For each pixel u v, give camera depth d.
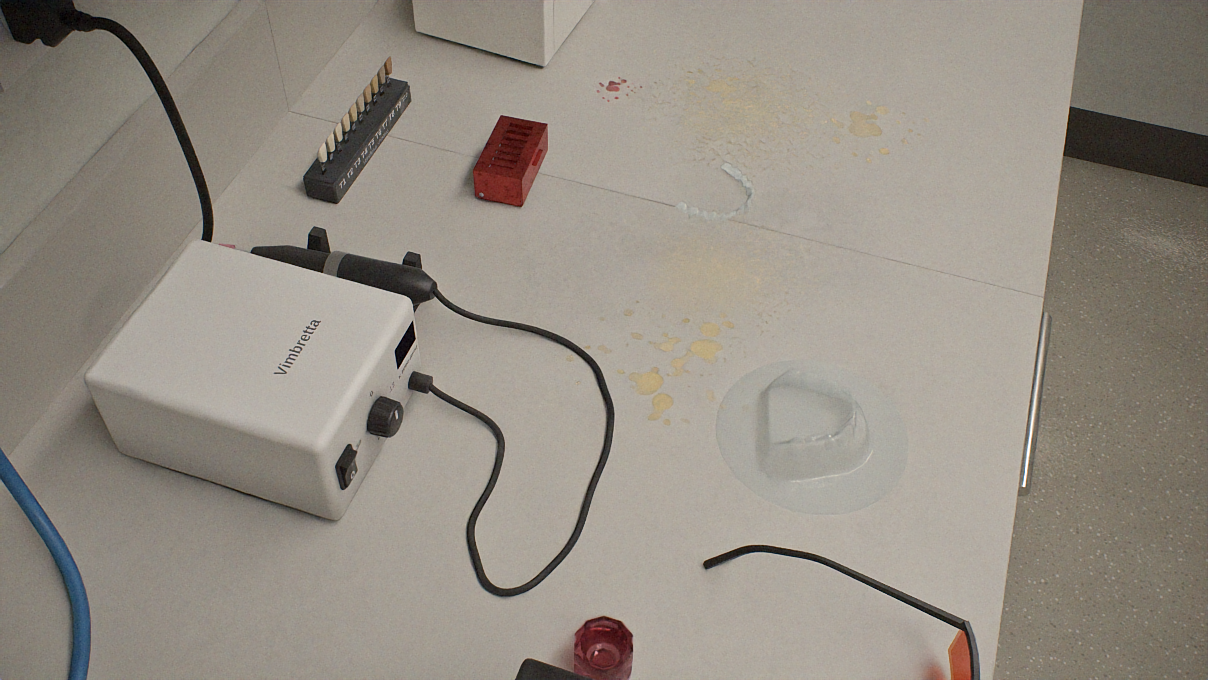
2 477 0.654
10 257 0.693
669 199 0.883
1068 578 1.660
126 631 0.651
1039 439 1.815
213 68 0.824
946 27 1.031
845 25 1.030
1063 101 0.968
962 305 0.820
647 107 0.952
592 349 0.788
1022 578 1.659
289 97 0.935
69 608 0.659
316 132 0.925
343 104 0.947
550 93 0.961
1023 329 0.807
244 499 0.707
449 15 0.976
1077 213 2.142
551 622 0.659
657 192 0.888
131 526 0.694
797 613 0.666
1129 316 1.982
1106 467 1.783
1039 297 0.826
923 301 0.821
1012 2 1.058
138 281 0.805
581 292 0.821
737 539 0.696
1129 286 2.027
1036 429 0.843
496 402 0.758
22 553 0.681
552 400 0.760
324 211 0.868
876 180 0.901
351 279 0.785
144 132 0.769
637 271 0.835
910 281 0.834
